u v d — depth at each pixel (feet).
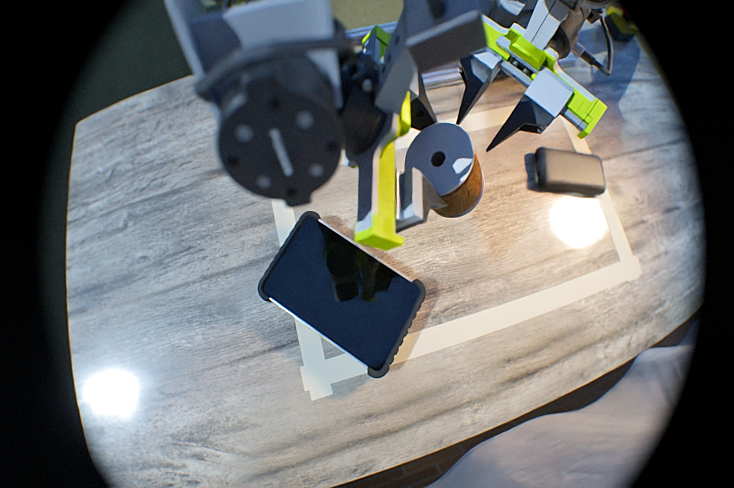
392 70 0.582
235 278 1.513
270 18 0.421
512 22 1.648
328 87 0.531
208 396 1.373
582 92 0.877
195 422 1.341
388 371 1.434
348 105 0.629
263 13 0.413
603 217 1.673
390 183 0.749
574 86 0.882
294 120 0.428
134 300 1.463
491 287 1.549
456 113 1.796
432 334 1.482
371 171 0.718
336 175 1.668
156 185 1.619
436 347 1.468
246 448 1.326
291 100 0.404
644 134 1.847
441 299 1.525
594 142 1.798
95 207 1.576
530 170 1.723
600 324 1.521
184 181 1.630
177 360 1.405
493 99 1.835
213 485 1.276
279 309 1.485
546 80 0.877
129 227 1.555
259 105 0.397
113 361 1.384
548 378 1.448
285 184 0.516
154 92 1.773
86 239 1.528
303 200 0.555
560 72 0.888
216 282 1.504
